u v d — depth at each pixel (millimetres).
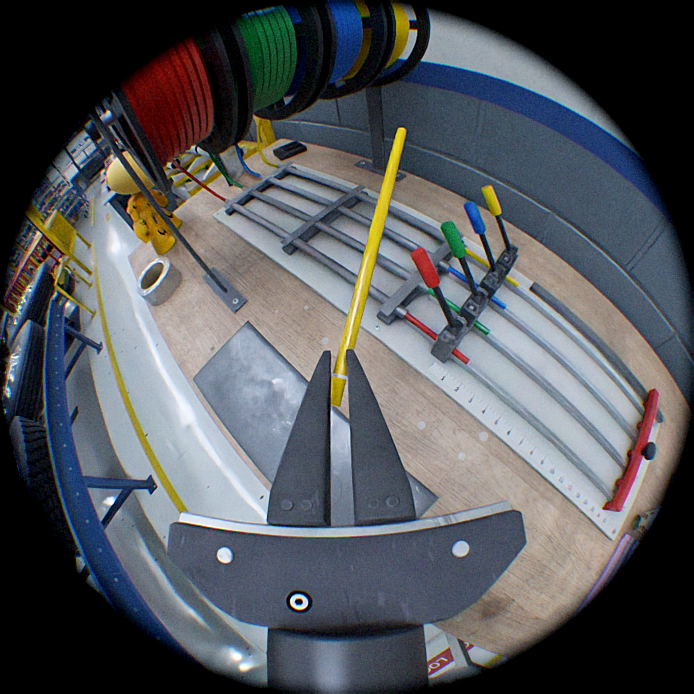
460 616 226
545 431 299
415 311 408
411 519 80
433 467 329
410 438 349
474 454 327
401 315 385
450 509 303
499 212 308
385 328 404
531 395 333
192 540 65
